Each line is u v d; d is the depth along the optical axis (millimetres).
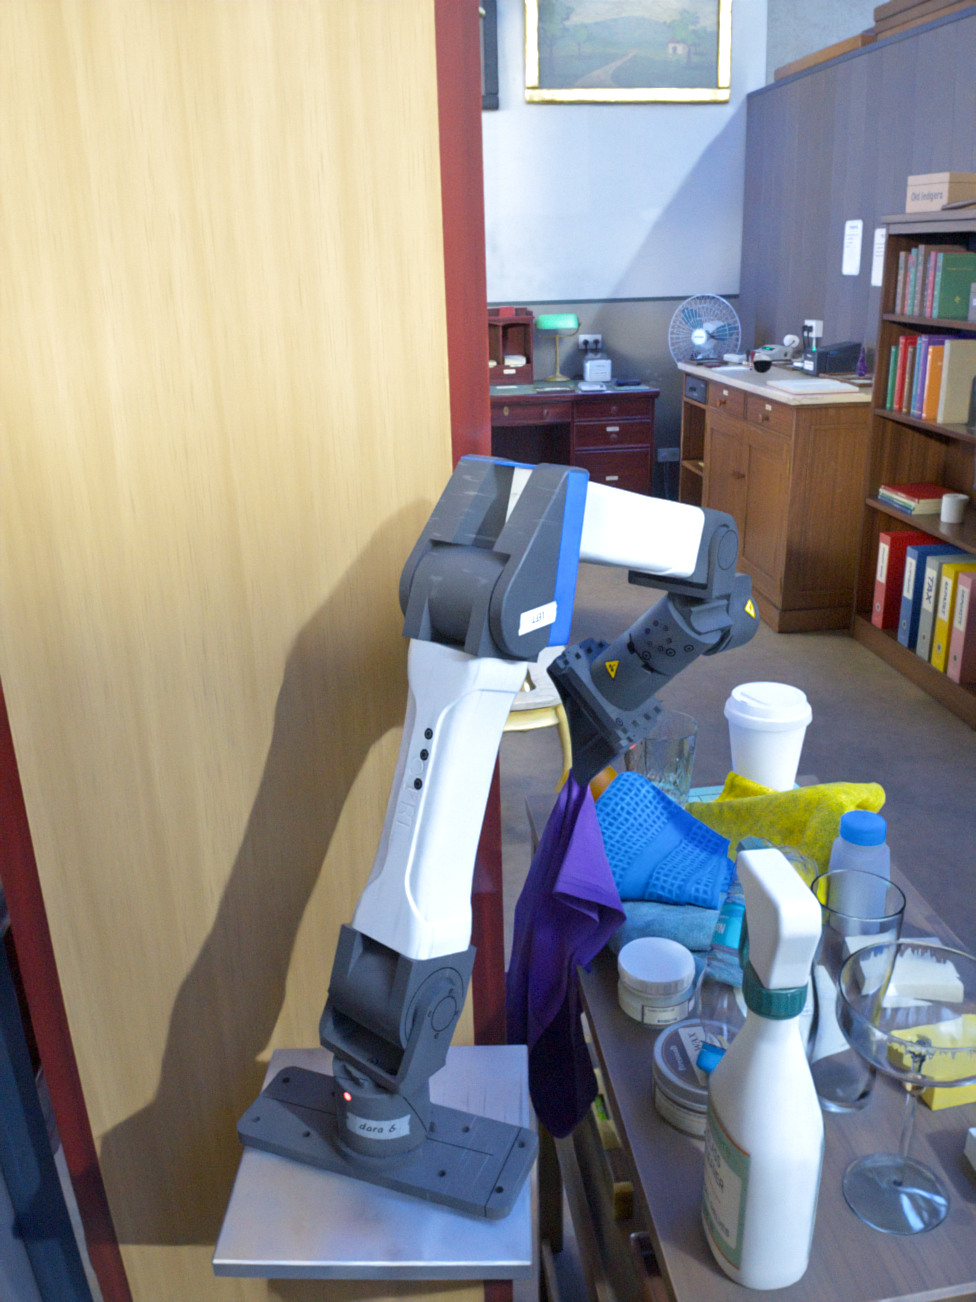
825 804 1037
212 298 725
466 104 703
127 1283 1002
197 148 693
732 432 4599
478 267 737
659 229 5912
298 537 784
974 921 2356
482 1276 648
